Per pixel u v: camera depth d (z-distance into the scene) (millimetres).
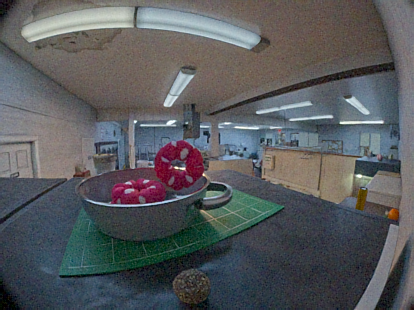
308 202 356
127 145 10459
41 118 1360
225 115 6142
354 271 107
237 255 192
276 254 185
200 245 213
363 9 483
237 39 1291
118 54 1468
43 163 1444
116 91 2840
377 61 871
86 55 1267
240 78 2566
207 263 176
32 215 175
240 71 2264
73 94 2385
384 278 68
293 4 761
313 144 9500
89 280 105
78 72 1602
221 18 1062
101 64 1595
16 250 69
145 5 802
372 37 723
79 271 109
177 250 197
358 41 893
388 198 524
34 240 116
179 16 956
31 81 961
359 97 2509
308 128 8640
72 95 2345
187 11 954
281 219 288
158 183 292
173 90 2873
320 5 672
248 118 6622
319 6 687
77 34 850
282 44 1386
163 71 2191
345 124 7127
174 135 11912
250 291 125
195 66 2094
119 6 729
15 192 228
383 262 92
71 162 2463
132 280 129
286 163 3572
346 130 7099
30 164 1165
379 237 143
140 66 1912
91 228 211
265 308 99
